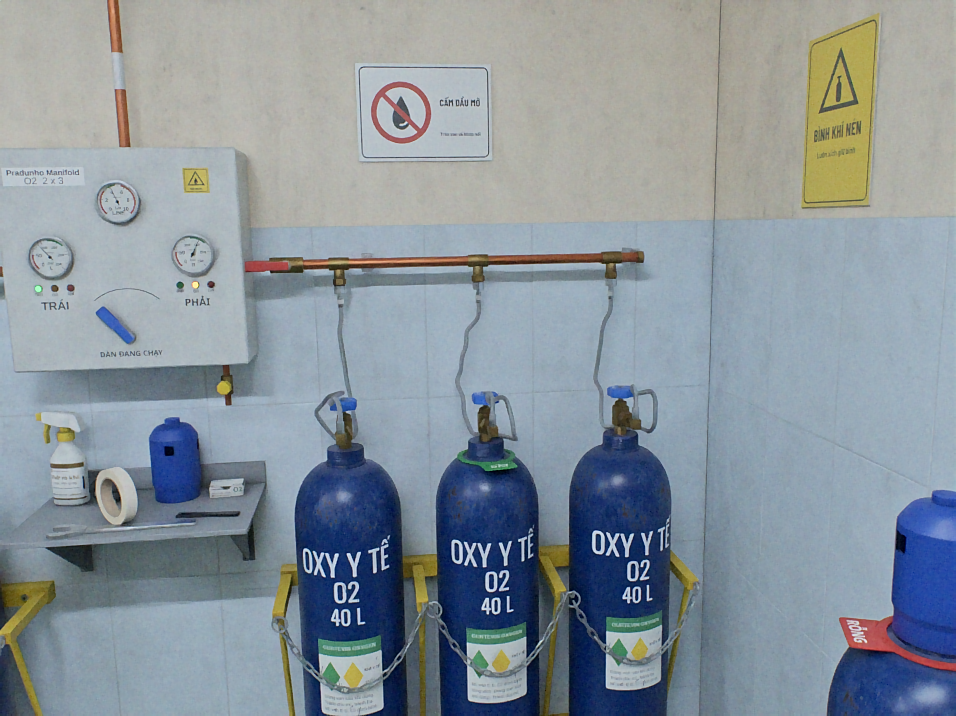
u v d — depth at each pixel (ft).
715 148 6.175
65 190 5.146
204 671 6.281
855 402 4.503
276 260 5.586
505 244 6.071
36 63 5.458
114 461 5.937
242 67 5.635
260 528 6.162
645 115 6.064
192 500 5.700
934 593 2.981
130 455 5.946
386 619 5.556
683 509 6.608
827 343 4.760
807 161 4.884
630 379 6.371
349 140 5.808
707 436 6.548
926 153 3.864
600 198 6.117
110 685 6.198
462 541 5.521
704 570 6.700
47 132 5.534
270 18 5.610
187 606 6.181
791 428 5.209
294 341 5.975
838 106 4.543
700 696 6.888
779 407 5.353
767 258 5.438
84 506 5.614
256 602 6.249
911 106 3.957
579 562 5.831
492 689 5.649
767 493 5.563
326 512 5.335
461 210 5.992
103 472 5.250
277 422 6.053
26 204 5.129
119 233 5.230
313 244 5.883
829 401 4.762
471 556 5.509
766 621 5.647
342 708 5.530
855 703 3.112
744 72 5.676
